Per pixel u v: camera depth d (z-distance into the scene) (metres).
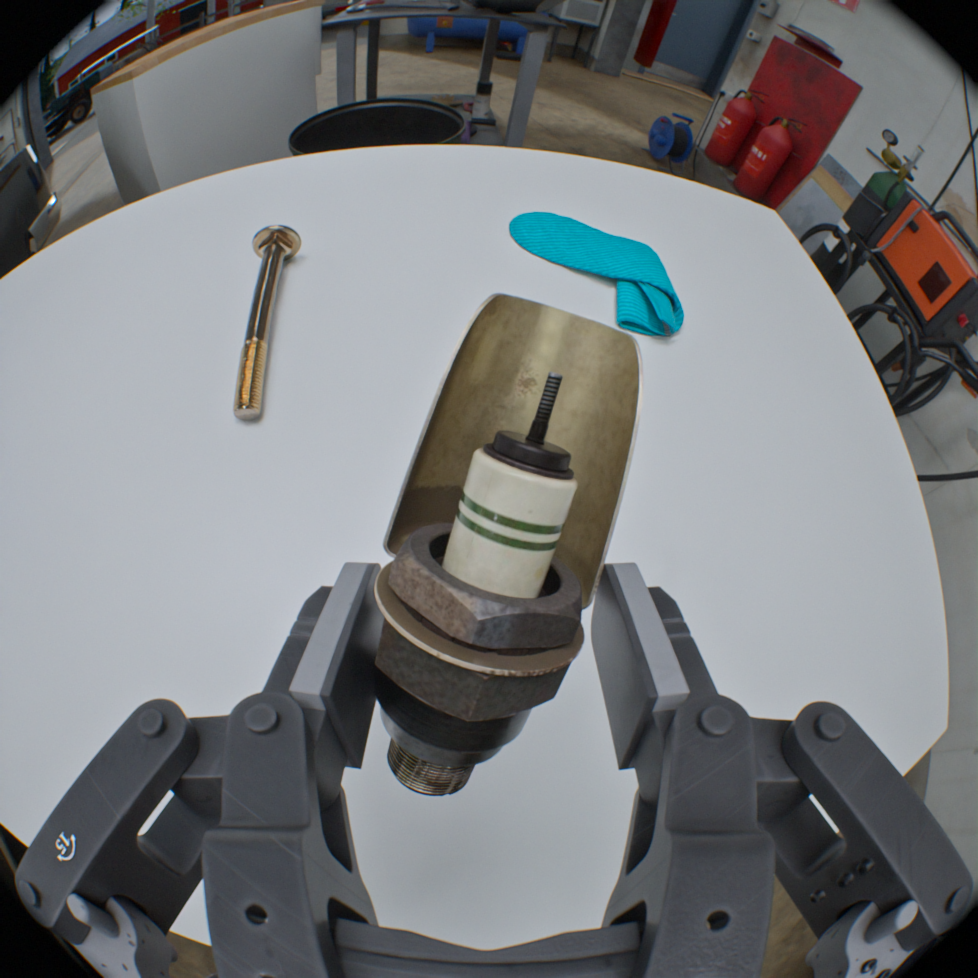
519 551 0.070
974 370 0.482
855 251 0.857
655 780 0.054
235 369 0.267
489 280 0.323
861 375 0.374
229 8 3.232
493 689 0.067
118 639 0.193
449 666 0.067
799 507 0.293
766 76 1.078
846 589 0.275
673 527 0.271
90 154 1.702
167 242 0.307
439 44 2.621
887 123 0.628
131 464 0.232
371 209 0.342
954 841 0.415
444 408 0.091
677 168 1.925
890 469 0.332
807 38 0.611
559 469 0.071
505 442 0.070
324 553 0.236
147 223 0.318
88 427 0.234
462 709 0.067
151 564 0.214
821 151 1.046
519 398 0.102
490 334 0.092
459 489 0.107
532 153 0.417
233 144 0.881
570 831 0.198
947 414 0.877
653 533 0.268
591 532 0.098
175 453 0.241
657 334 0.325
